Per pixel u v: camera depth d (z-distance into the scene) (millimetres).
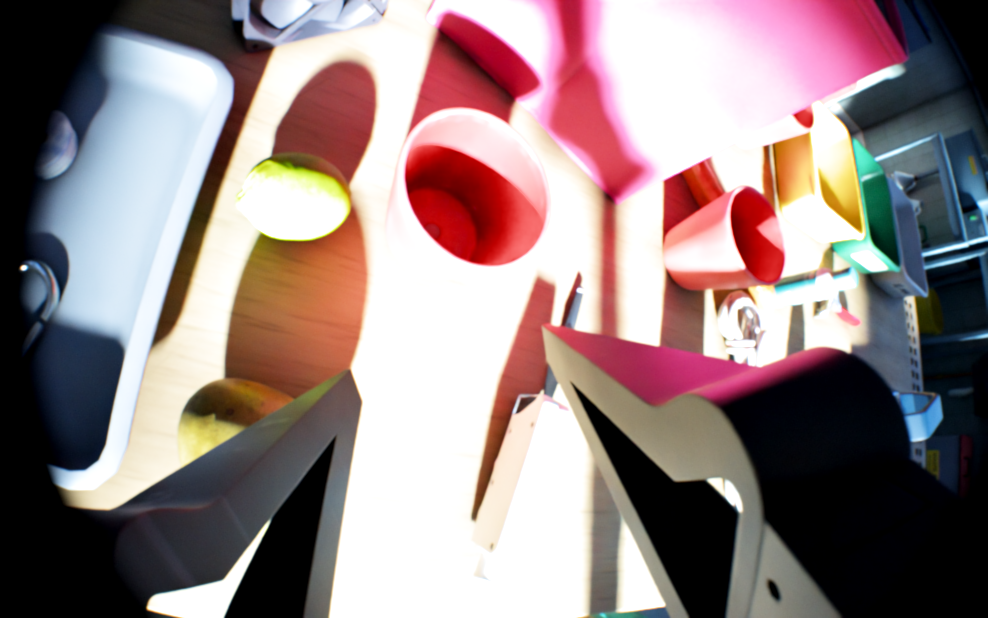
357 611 270
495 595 320
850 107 3149
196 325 259
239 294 275
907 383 838
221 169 282
